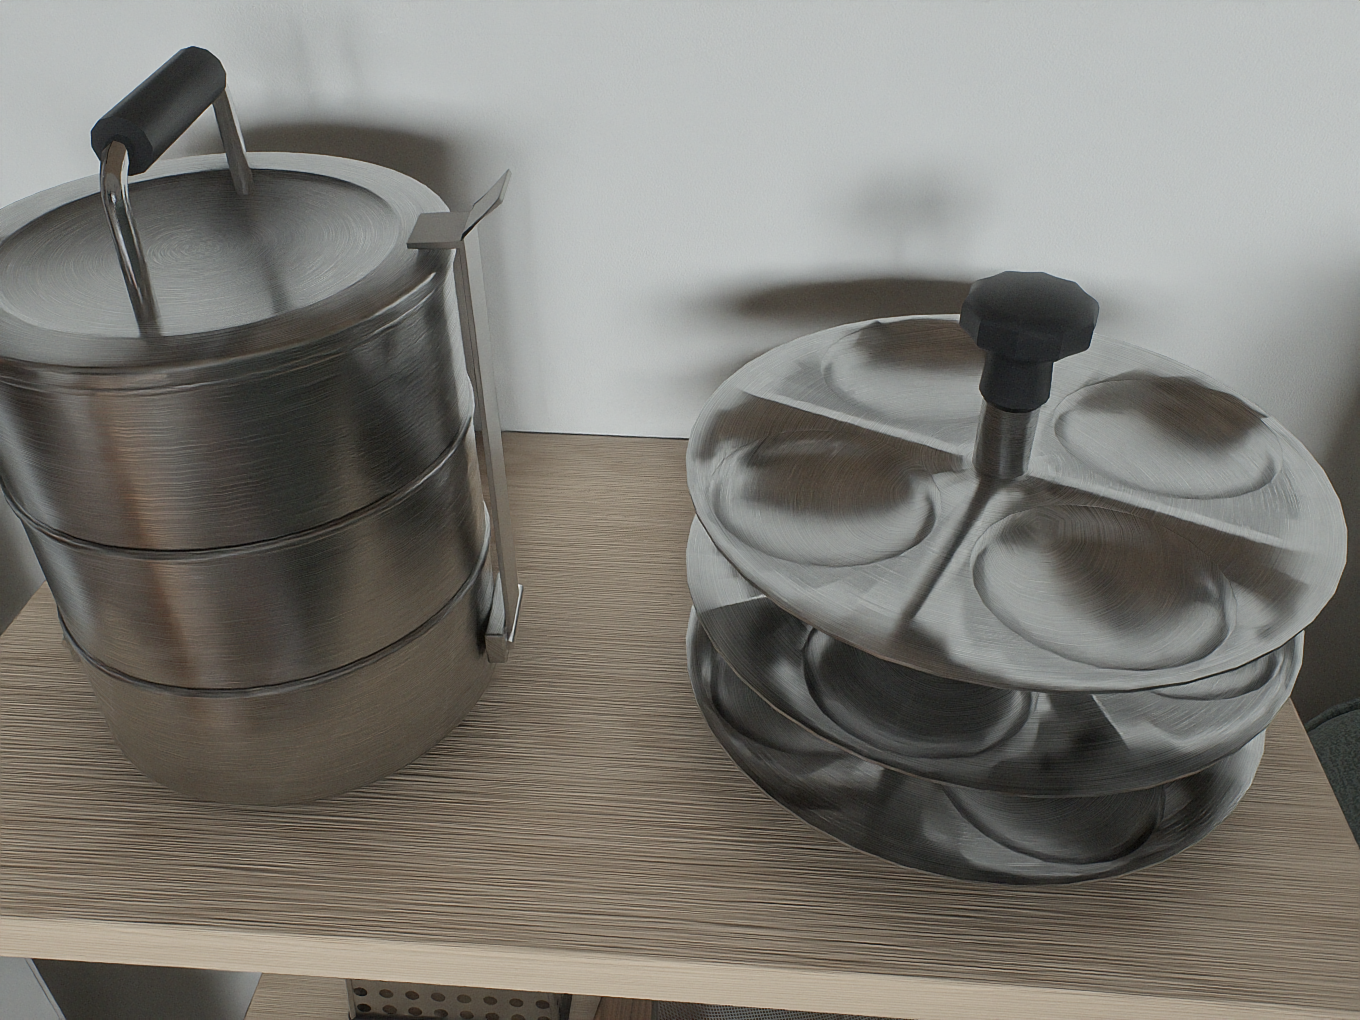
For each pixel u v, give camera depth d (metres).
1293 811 0.340
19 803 0.343
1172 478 0.337
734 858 0.327
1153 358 0.366
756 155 0.419
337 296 0.272
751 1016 0.565
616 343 0.469
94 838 0.333
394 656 0.321
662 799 0.343
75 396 0.253
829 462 0.335
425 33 0.403
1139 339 0.450
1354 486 0.482
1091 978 0.299
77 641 0.318
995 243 0.432
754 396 0.349
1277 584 0.282
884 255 0.438
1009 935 0.308
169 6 0.405
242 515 0.275
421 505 0.306
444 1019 0.599
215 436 0.261
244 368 0.252
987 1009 0.302
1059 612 0.292
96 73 0.421
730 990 0.306
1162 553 0.299
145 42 0.413
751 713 0.355
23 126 0.435
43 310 0.270
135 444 0.259
